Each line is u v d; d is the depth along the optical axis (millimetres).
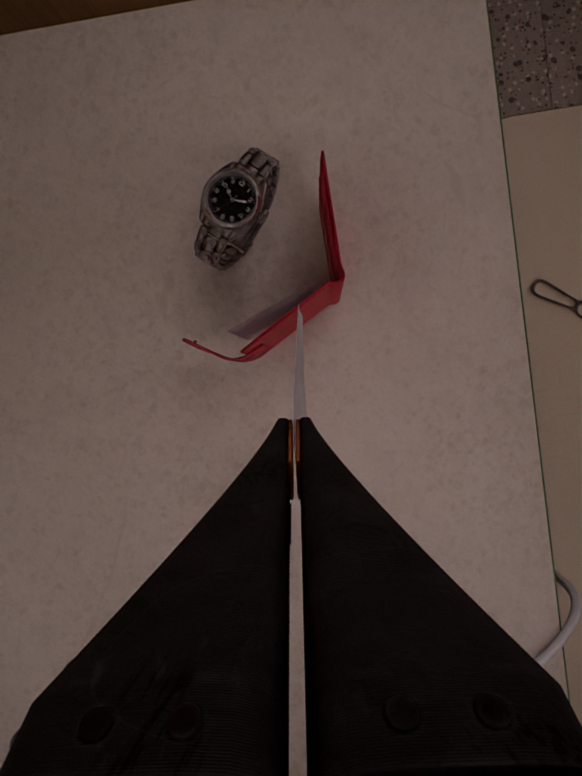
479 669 67
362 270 365
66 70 371
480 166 357
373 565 88
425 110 358
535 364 624
